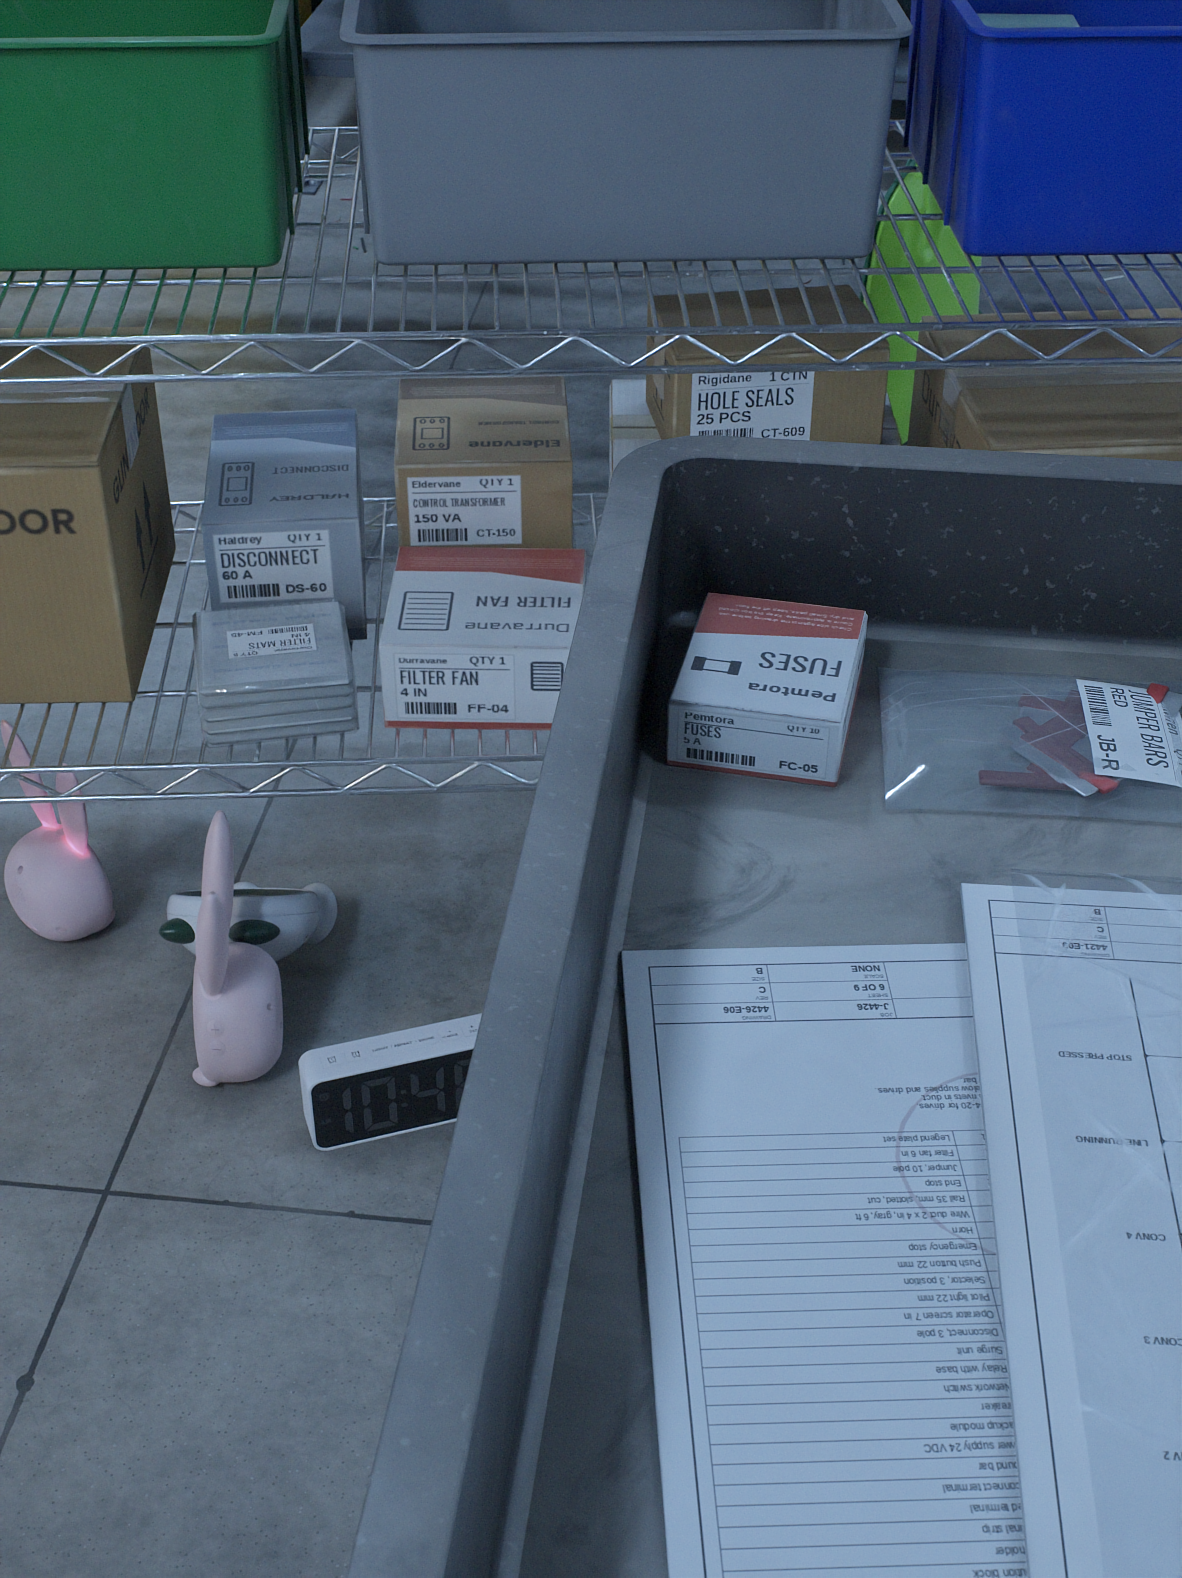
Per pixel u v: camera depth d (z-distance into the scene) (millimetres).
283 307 3003
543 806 577
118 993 1782
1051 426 1626
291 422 1854
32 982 1793
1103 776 695
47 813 1798
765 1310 519
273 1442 1408
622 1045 600
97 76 1423
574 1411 496
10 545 1609
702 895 657
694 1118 574
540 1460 484
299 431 1839
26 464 1570
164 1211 1578
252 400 2748
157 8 1665
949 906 653
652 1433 491
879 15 1501
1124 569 761
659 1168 558
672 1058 593
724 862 671
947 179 1580
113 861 1933
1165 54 1449
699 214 1504
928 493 752
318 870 1923
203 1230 1562
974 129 1483
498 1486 461
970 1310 519
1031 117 1472
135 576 1708
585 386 2787
